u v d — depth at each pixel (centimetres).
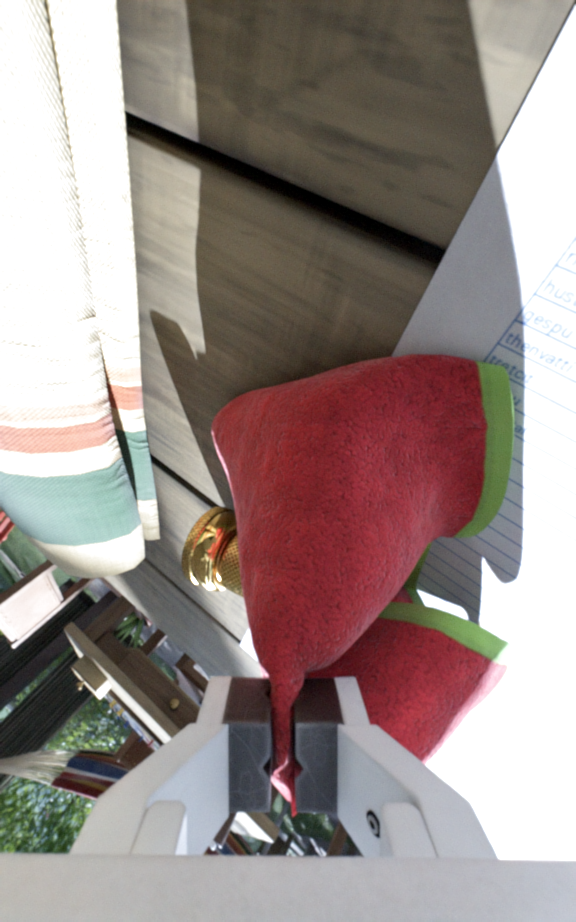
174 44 10.0
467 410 10.0
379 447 10.0
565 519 10.5
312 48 8.4
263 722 7.4
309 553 8.9
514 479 10.8
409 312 10.1
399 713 9.0
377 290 10.3
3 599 150.6
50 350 12.8
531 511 11.0
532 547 11.6
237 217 11.5
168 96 10.8
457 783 22.1
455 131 7.7
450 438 10.6
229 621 29.7
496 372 9.2
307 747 7.4
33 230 10.3
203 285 13.6
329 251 10.5
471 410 9.9
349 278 10.5
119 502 19.4
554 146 7.1
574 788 16.3
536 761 16.8
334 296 11.1
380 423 10.0
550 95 6.8
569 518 10.5
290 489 9.7
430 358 9.8
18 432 14.8
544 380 9.1
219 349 14.9
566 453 9.7
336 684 8.5
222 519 18.3
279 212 10.7
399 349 10.7
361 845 6.7
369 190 9.2
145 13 10.0
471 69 7.2
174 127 11.2
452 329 9.7
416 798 5.7
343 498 9.3
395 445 10.2
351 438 9.7
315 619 8.6
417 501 10.4
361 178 9.1
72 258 11.3
